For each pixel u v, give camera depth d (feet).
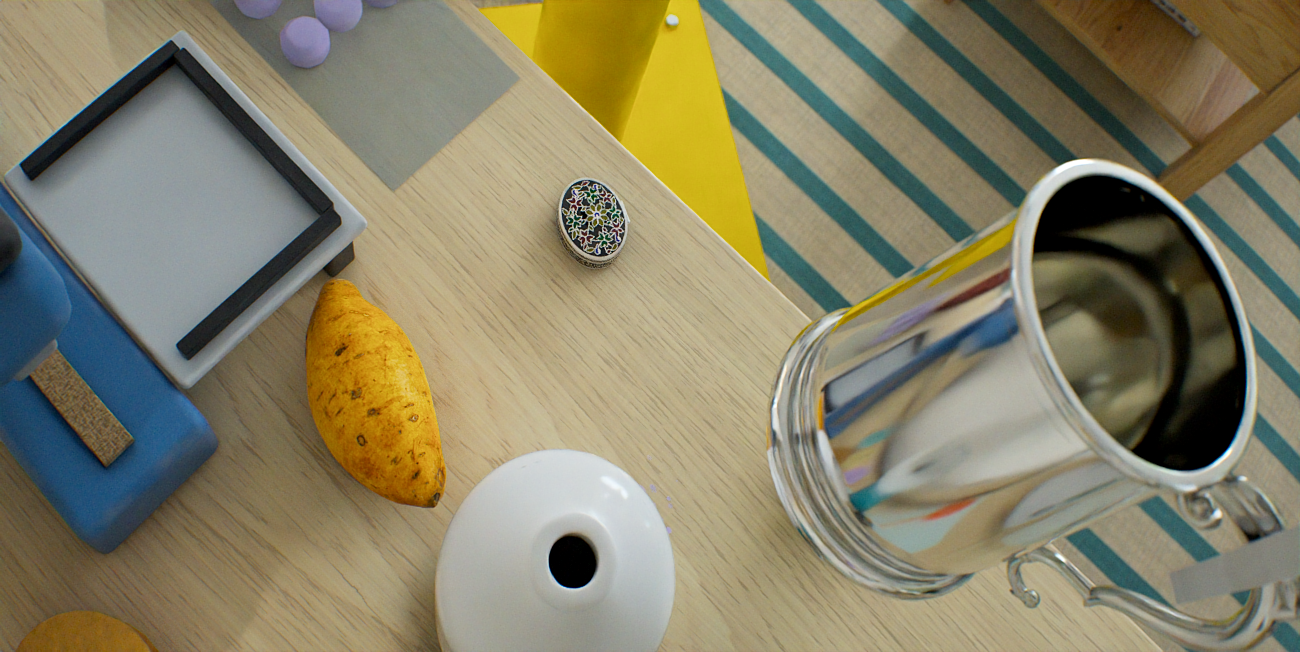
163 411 1.527
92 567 1.574
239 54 1.879
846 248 4.961
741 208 4.869
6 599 1.531
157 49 1.690
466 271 1.838
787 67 5.209
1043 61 5.543
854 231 4.998
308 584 1.631
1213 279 1.002
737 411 1.858
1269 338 5.301
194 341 1.534
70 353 1.525
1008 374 0.905
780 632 1.754
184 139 1.652
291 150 1.682
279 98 1.868
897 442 1.027
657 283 1.904
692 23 5.128
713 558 1.769
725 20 5.221
